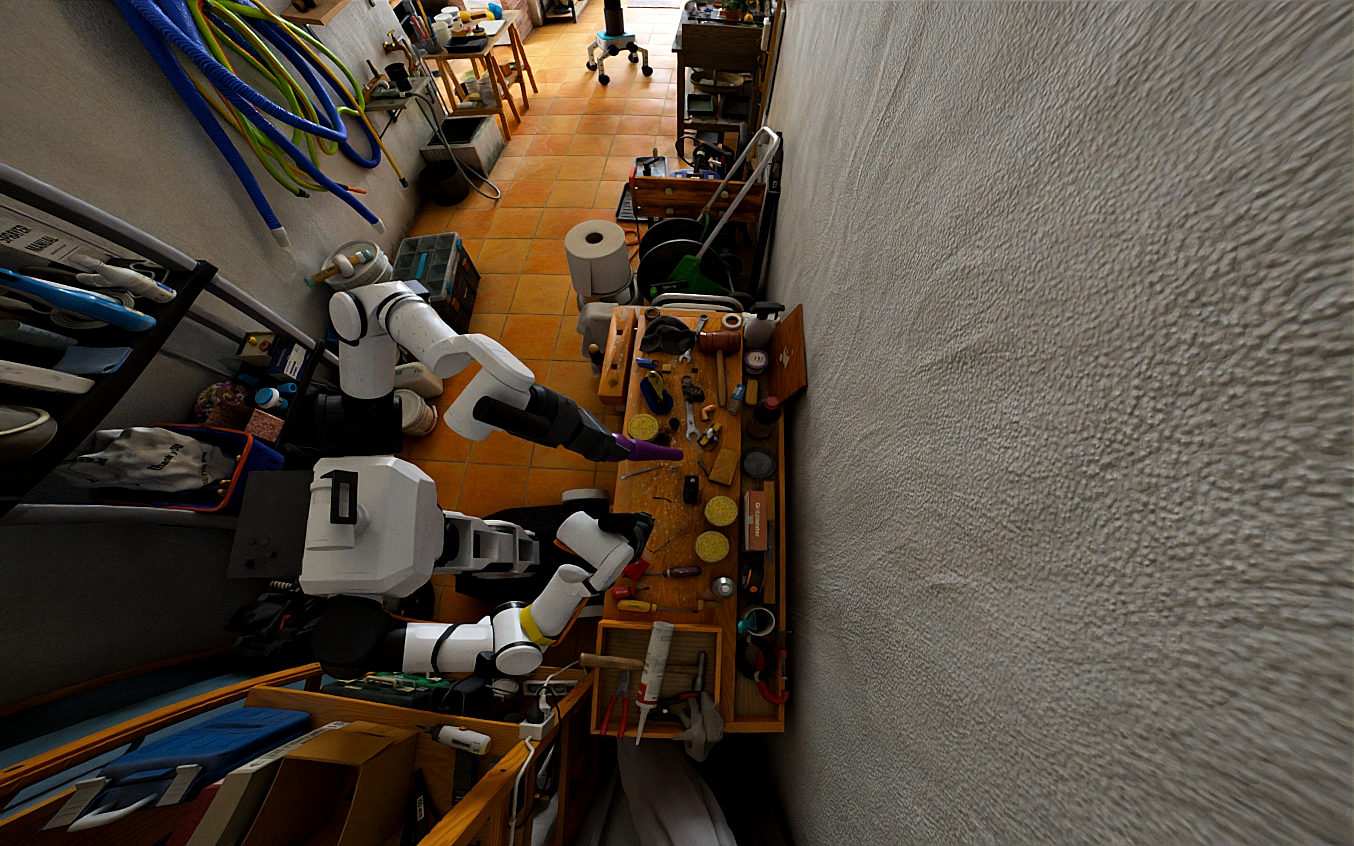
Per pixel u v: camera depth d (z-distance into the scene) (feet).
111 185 3.785
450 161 8.649
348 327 1.778
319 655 1.720
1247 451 0.603
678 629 3.368
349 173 6.640
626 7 13.949
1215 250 0.645
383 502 2.185
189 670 4.197
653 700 3.058
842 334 3.017
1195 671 0.642
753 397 4.512
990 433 1.374
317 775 2.522
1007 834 0.994
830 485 3.082
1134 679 0.750
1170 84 0.715
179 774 2.210
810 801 2.697
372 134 6.183
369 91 6.317
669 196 6.433
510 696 4.700
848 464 2.747
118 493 3.776
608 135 10.261
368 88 6.327
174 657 4.380
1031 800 0.939
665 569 3.725
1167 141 0.725
